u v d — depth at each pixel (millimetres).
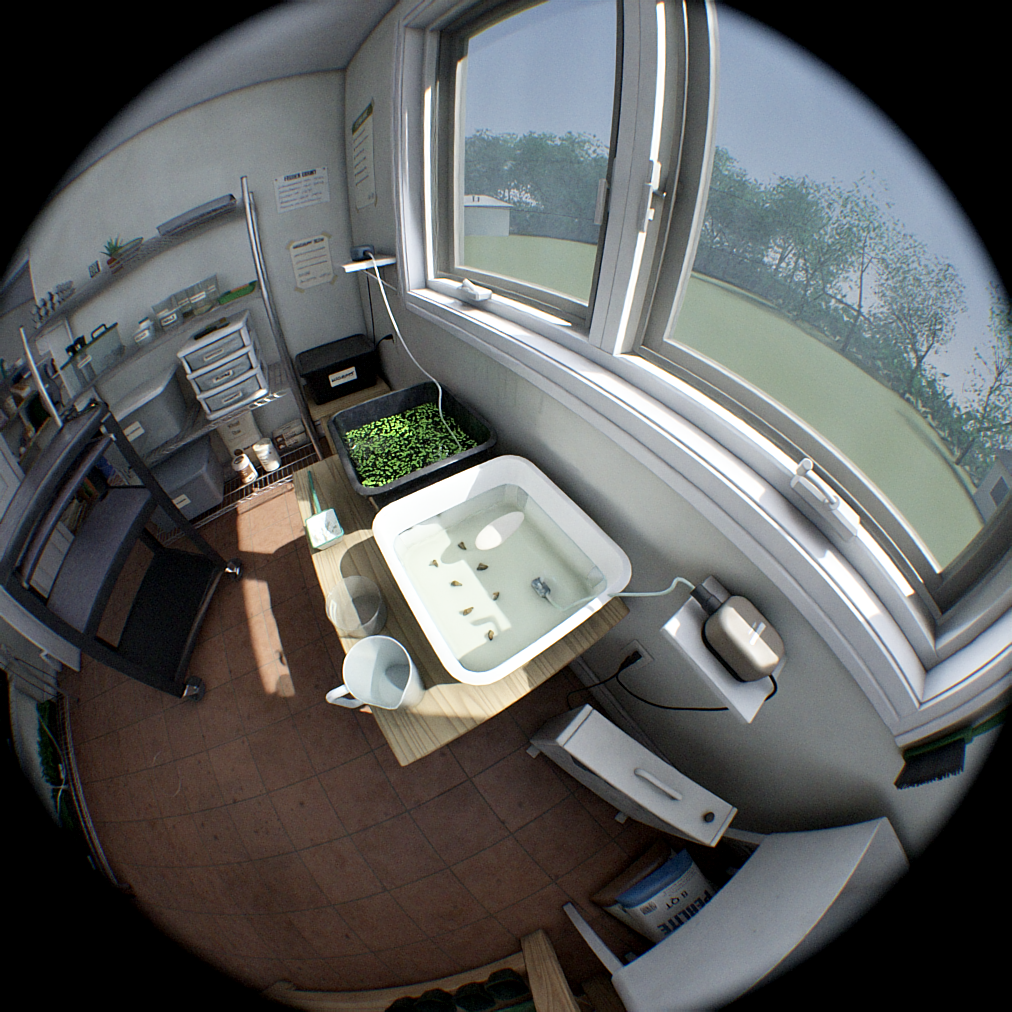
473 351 795
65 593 405
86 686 598
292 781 743
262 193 799
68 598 401
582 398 537
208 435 1368
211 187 595
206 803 556
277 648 1079
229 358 990
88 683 618
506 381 731
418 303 918
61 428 437
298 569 1334
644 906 386
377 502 669
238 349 1028
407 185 671
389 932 382
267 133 549
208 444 1319
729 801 543
